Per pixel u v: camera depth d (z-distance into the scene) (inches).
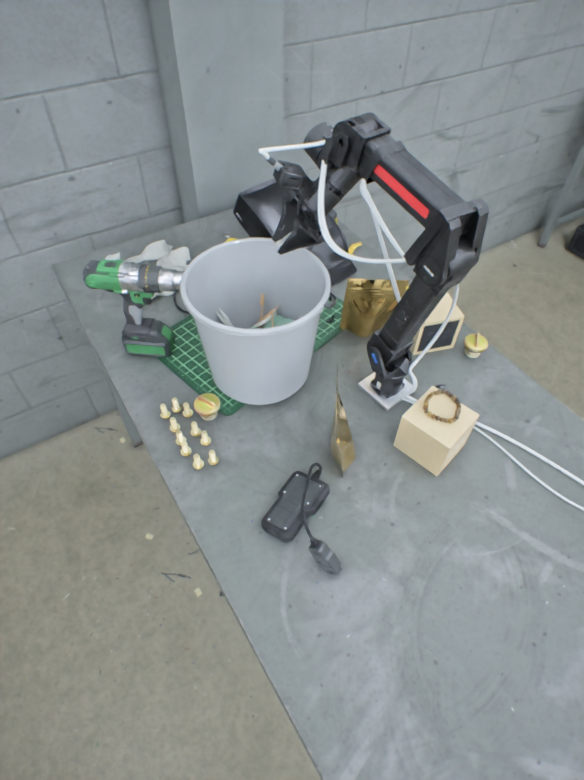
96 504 72.04
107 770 52.66
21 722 55.19
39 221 56.27
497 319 98.90
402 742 27.19
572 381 88.86
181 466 37.92
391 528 35.07
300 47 59.24
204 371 43.91
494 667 29.61
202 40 47.59
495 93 81.88
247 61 51.17
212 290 41.22
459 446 38.01
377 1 60.59
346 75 64.99
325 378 43.82
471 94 79.14
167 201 63.13
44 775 52.28
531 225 117.05
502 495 36.88
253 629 30.71
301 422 40.75
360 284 41.73
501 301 102.42
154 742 54.30
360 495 36.66
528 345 94.43
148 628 61.63
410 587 32.50
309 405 41.88
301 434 40.00
